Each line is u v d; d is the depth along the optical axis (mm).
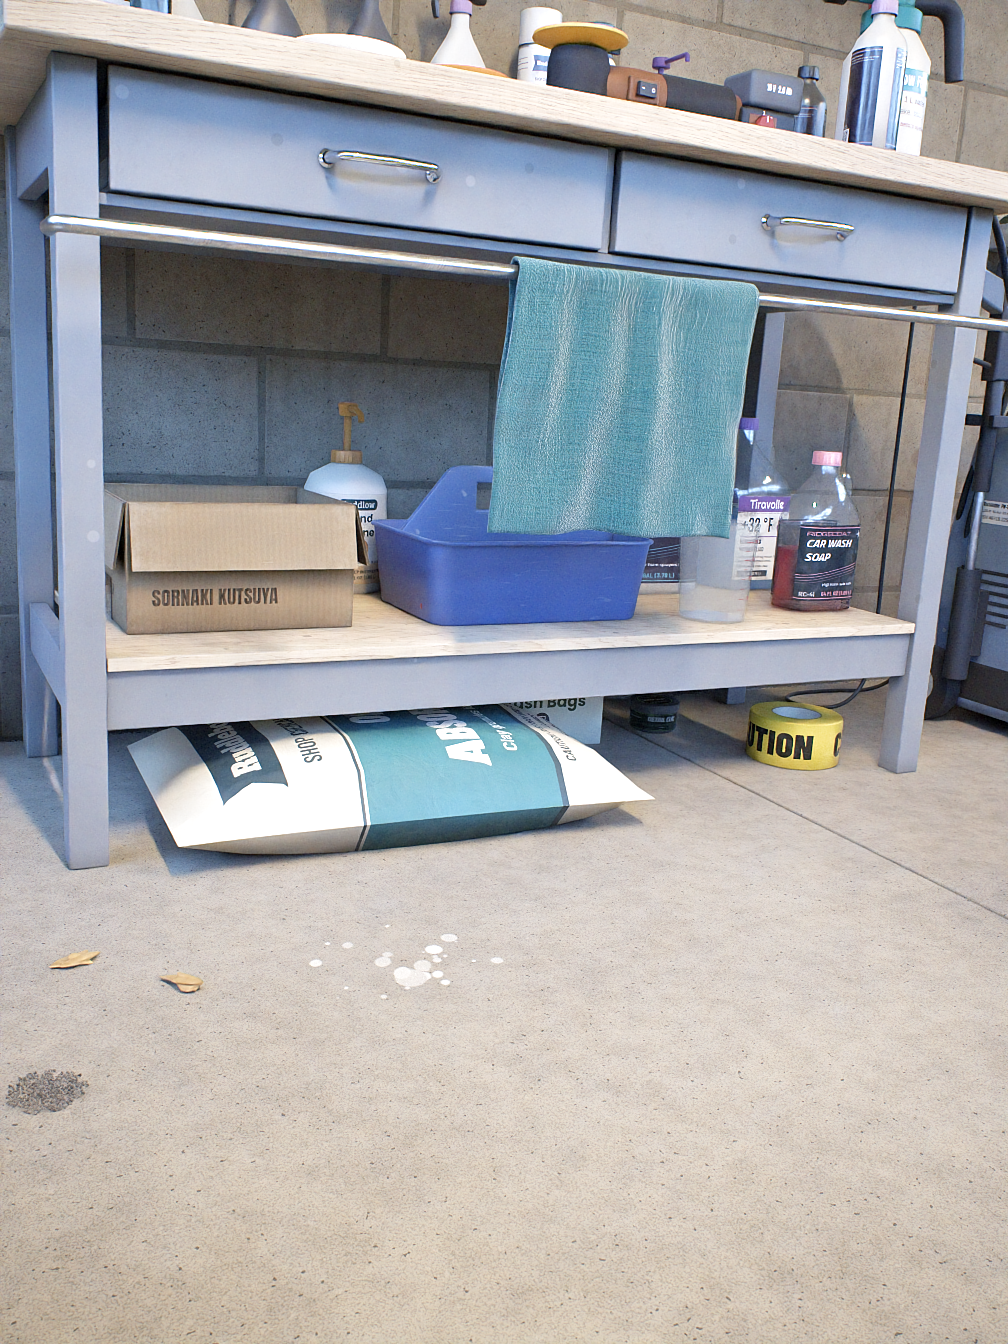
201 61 1213
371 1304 763
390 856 1492
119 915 1287
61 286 1252
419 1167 900
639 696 2157
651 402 1440
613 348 1415
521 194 1451
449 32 1840
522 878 1448
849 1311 782
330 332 1942
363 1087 998
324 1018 1103
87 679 1352
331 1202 856
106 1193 852
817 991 1210
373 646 1504
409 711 1660
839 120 1795
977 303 1812
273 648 1459
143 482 1865
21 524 1706
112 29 1169
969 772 1992
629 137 1446
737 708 2324
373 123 1354
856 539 1957
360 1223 837
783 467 2404
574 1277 797
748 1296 789
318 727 1558
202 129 1277
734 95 1619
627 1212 864
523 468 1399
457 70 1327
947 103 2385
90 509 1314
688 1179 905
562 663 1639
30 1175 866
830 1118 994
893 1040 1124
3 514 1785
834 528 1921
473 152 1413
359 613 1714
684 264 1588
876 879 1510
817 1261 826
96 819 1392
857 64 1645
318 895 1366
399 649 1517
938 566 1897
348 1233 826
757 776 1903
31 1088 966
